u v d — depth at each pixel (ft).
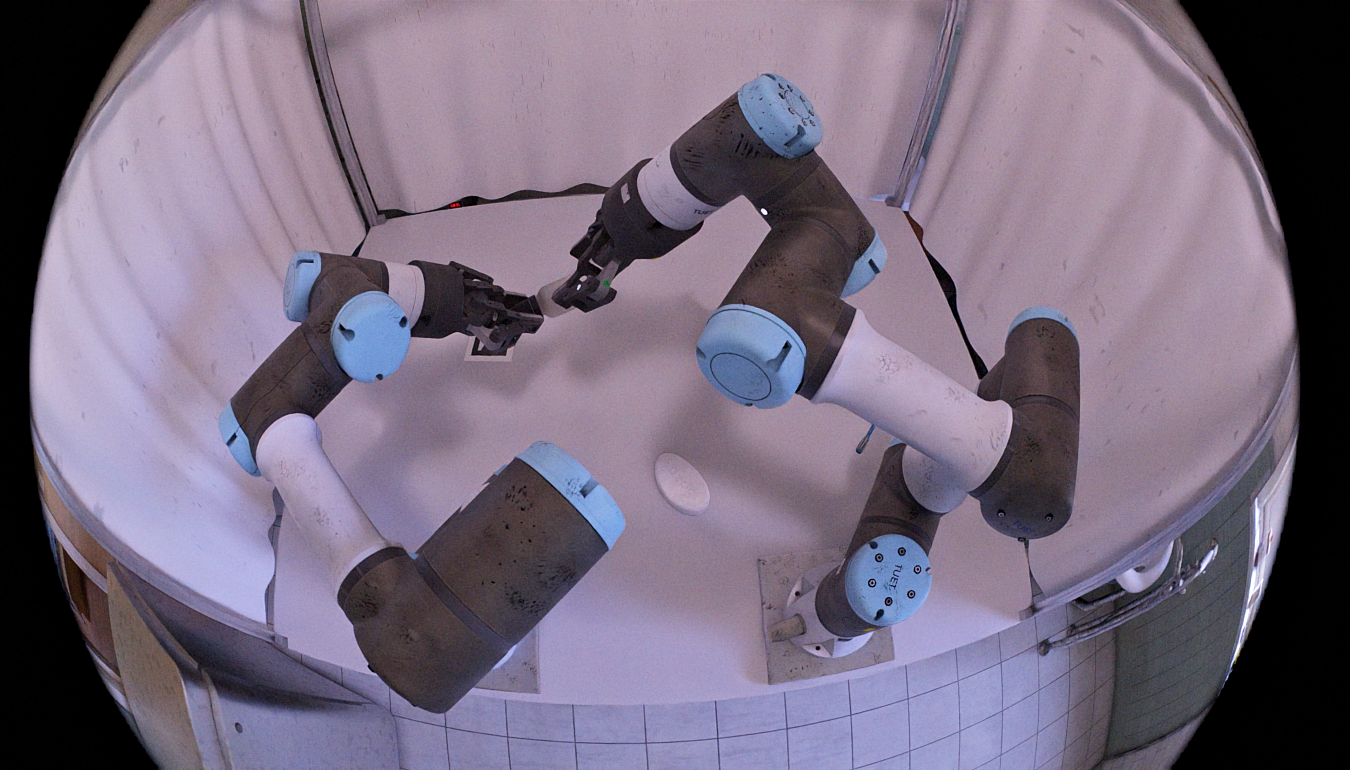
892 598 1.366
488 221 3.287
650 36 2.486
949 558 2.111
